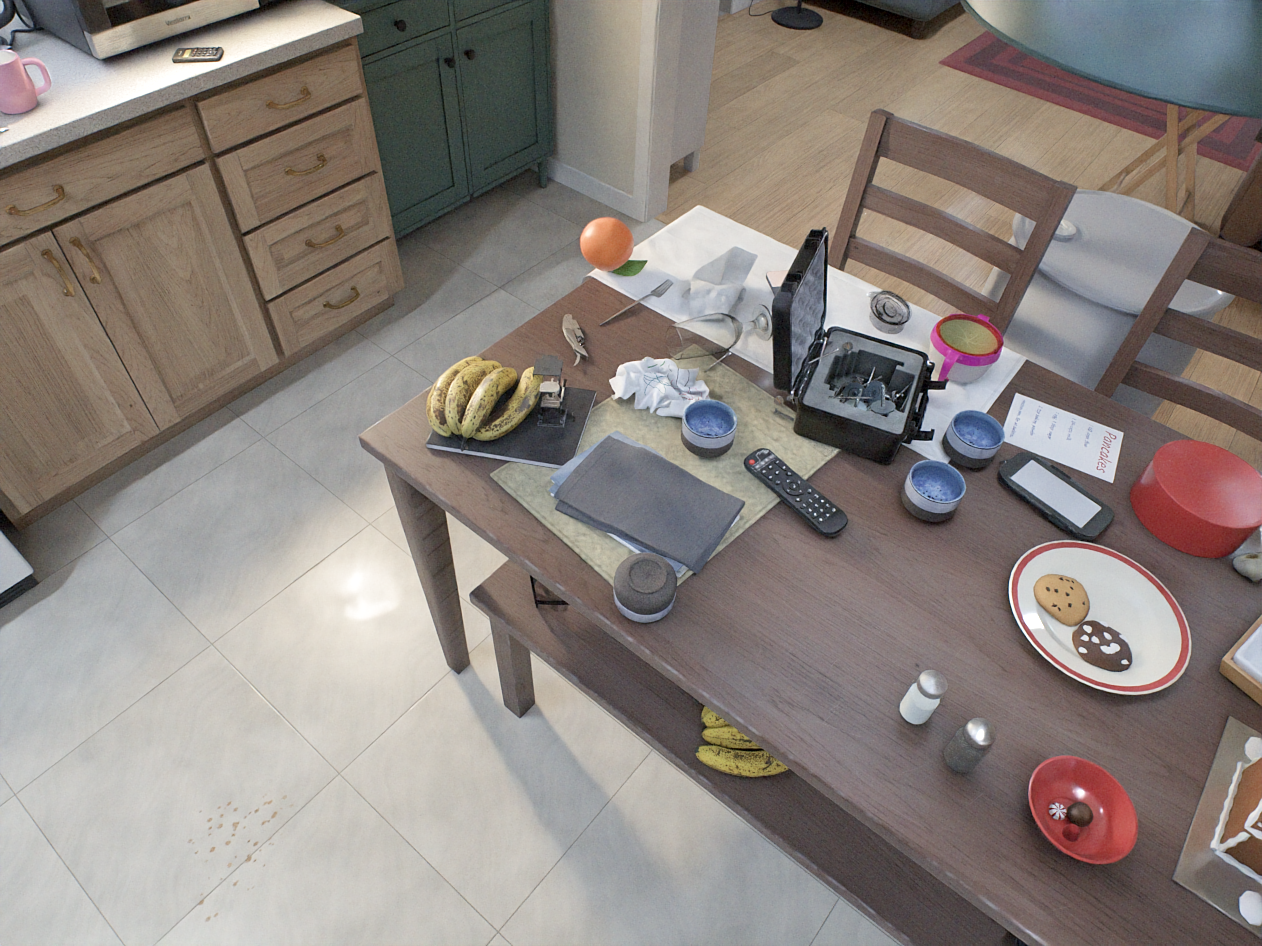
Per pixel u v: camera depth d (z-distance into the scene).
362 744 1.731
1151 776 0.977
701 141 3.226
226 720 1.751
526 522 1.190
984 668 1.064
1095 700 1.040
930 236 3.076
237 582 1.977
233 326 2.137
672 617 1.097
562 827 1.638
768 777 1.265
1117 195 1.904
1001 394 1.408
